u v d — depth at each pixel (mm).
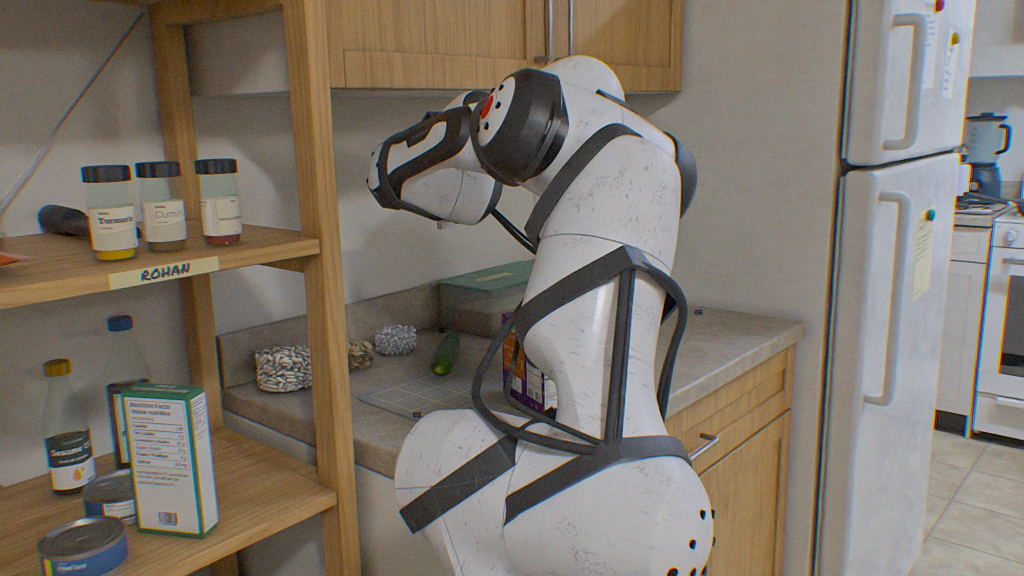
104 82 1156
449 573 609
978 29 3250
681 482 536
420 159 974
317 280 1016
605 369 575
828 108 1581
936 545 2499
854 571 1771
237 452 1198
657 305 618
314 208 993
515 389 1237
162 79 1180
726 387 1442
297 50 961
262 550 1333
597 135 646
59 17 1102
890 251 1683
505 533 565
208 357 1265
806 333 1689
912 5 1586
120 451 1123
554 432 573
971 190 3445
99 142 1161
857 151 1560
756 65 1659
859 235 1585
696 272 1832
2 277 791
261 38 1088
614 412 541
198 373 1267
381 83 1115
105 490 1008
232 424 1326
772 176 1678
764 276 1727
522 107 687
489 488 572
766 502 1680
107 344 1204
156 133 1222
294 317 1423
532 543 553
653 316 613
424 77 1174
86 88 1115
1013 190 3524
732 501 1542
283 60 1064
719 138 1739
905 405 1942
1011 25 3177
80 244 991
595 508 530
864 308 1607
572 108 694
